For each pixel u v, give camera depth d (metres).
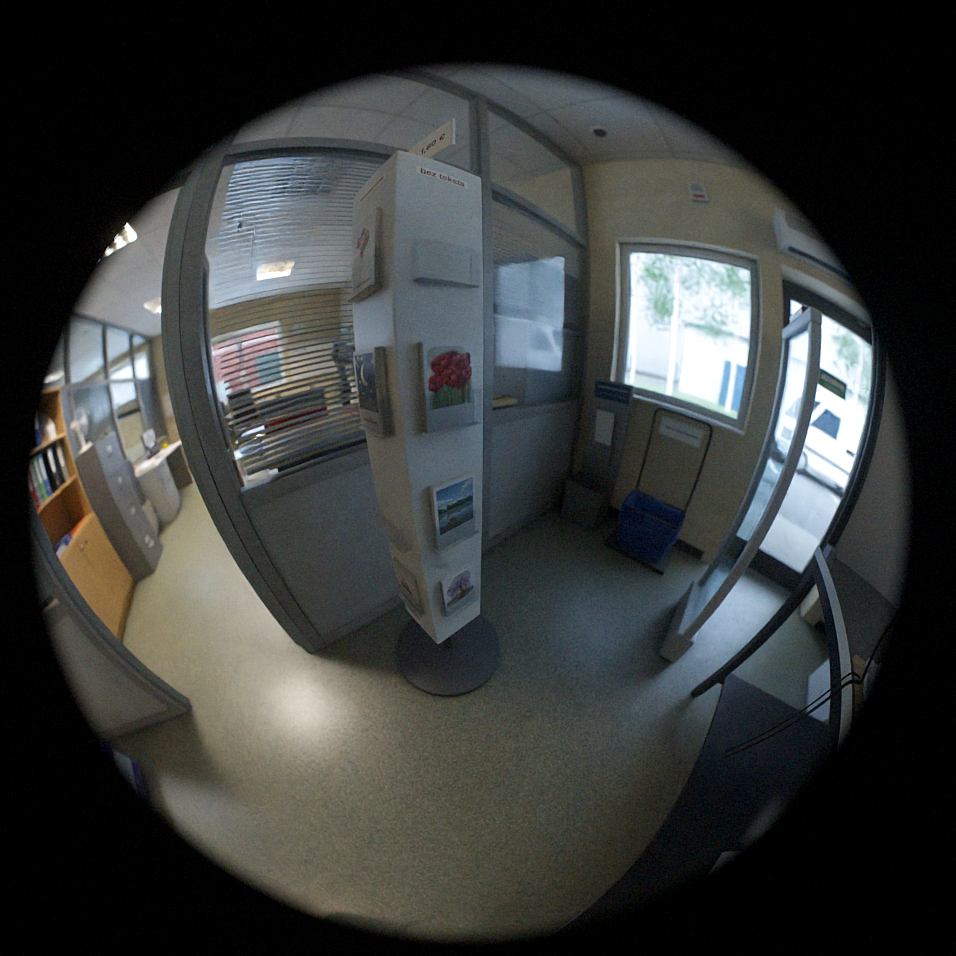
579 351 1.633
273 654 0.982
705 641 0.961
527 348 1.357
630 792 0.462
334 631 1.093
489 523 1.623
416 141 0.570
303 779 0.508
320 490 0.842
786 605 0.399
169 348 0.306
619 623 1.178
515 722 0.816
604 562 1.573
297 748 0.619
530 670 1.017
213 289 1.775
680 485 1.489
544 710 0.850
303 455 0.821
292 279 2.779
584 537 1.796
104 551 0.668
